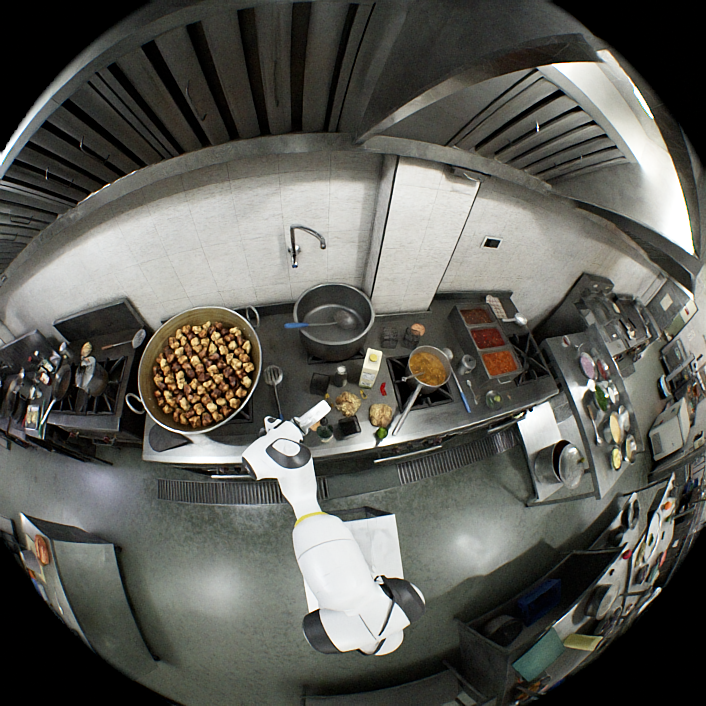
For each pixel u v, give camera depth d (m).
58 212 0.342
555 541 1.269
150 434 0.936
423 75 0.192
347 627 0.209
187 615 0.799
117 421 0.868
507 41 0.055
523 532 1.385
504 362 1.224
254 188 0.814
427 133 0.550
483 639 0.579
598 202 0.495
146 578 0.890
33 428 0.616
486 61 0.088
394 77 0.262
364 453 1.224
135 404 1.049
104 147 0.257
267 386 1.163
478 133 0.498
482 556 1.309
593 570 0.685
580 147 0.365
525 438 1.767
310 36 0.187
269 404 1.115
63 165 0.188
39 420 0.673
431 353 1.205
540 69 0.152
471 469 1.732
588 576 0.698
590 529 1.238
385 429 1.042
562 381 1.292
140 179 0.472
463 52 0.109
